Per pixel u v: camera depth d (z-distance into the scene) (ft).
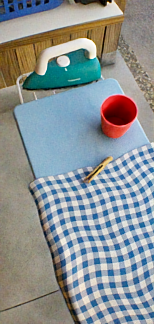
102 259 2.175
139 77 6.572
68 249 2.187
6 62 5.428
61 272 2.131
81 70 2.746
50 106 2.734
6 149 5.699
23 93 6.269
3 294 4.622
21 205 5.242
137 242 2.236
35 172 2.452
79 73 2.760
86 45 2.572
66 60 2.701
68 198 2.363
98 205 2.346
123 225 2.286
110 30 5.659
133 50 6.912
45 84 2.797
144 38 7.099
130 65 6.711
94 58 2.754
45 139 2.586
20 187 5.383
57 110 2.718
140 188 2.419
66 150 2.548
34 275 4.762
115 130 2.392
